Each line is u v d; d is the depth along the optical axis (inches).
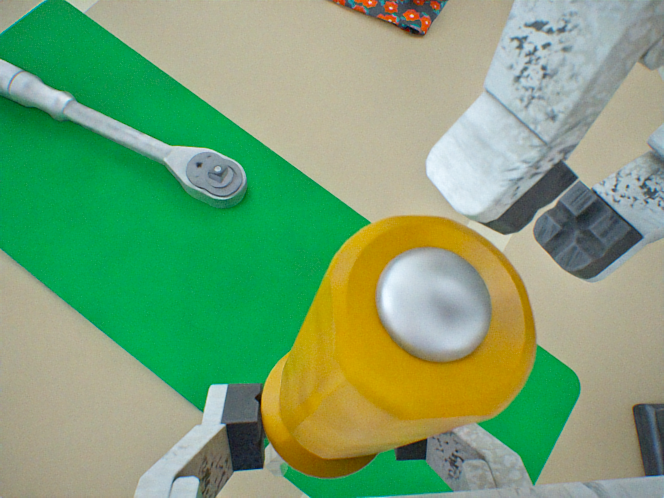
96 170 16.86
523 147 3.37
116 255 16.04
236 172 16.53
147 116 17.76
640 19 2.66
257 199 17.31
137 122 17.63
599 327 17.65
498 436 15.83
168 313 15.68
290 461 5.26
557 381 16.66
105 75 18.06
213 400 5.58
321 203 17.58
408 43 20.56
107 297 15.59
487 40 21.18
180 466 4.76
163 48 18.91
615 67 2.87
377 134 18.96
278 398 5.41
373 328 2.63
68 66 17.98
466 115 3.73
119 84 18.02
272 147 18.19
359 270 2.76
